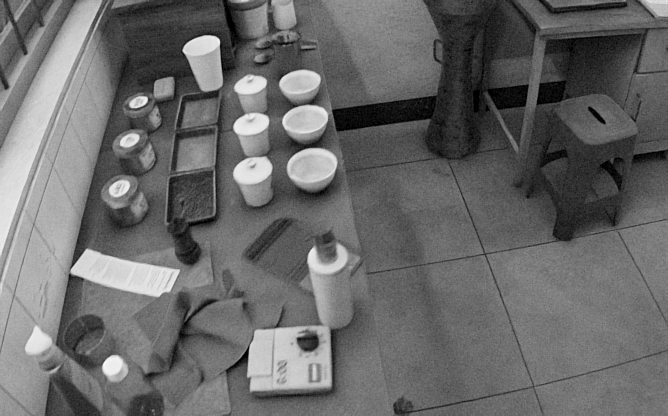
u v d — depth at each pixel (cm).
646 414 157.4
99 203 113.7
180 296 90.0
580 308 188.8
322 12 224.5
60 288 95.5
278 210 108.1
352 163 251.6
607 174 233.7
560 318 187.0
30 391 77.3
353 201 235.1
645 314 183.4
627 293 190.6
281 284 95.8
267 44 152.3
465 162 246.1
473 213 224.9
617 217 210.8
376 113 263.4
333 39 233.8
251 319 90.0
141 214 108.6
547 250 208.3
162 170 119.3
